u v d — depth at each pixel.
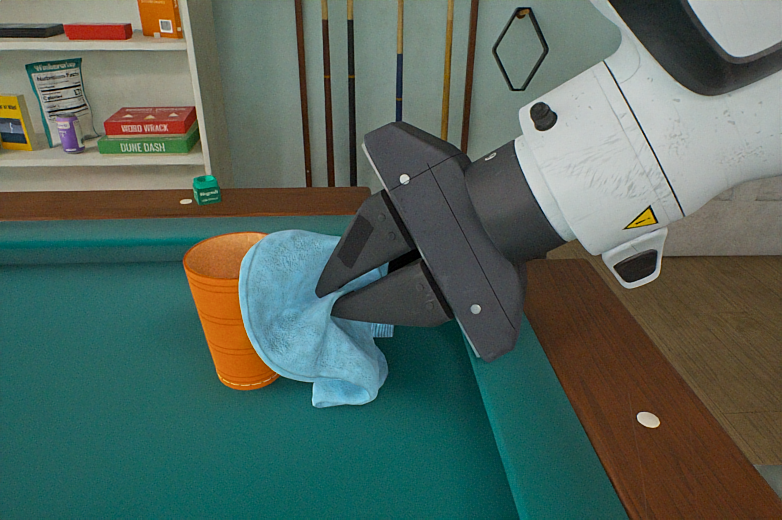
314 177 2.196
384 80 2.043
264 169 2.167
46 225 0.535
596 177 0.253
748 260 2.189
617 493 0.274
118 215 0.554
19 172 2.097
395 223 0.324
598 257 2.197
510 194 0.281
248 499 0.312
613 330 0.390
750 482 0.277
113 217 0.552
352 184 2.132
